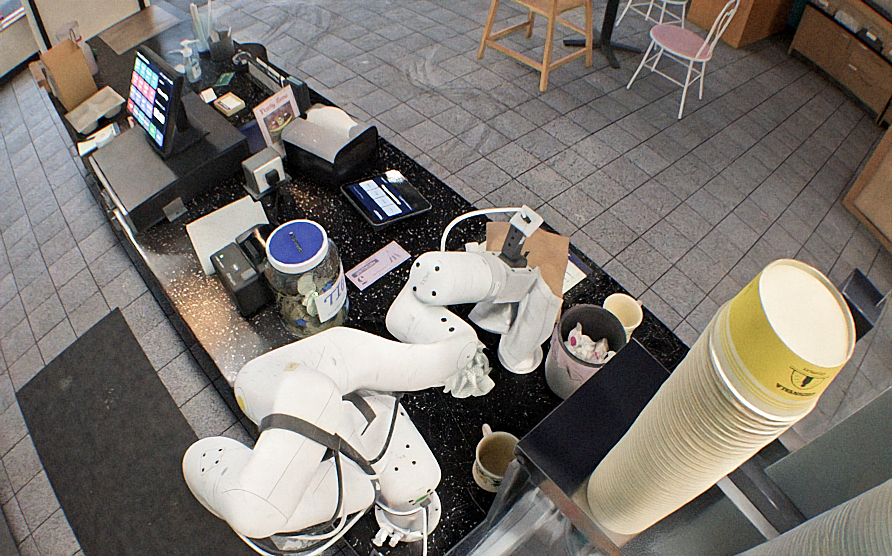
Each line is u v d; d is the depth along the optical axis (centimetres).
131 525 188.9
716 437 40.9
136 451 201.1
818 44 321.5
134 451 201.2
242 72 182.2
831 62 323.2
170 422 206.6
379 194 147.5
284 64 307.9
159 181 142.7
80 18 203.2
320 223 147.7
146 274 237.0
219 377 215.4
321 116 143.5
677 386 43.9
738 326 34.3
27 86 330.0
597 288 135.6
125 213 138.2
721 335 36.4
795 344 31.2
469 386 121.4
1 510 175.2
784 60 350.2
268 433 58.4
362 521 111.4
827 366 29.8
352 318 135.0
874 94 306.7
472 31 325.5
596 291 135.2
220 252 129.8
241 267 127.8
